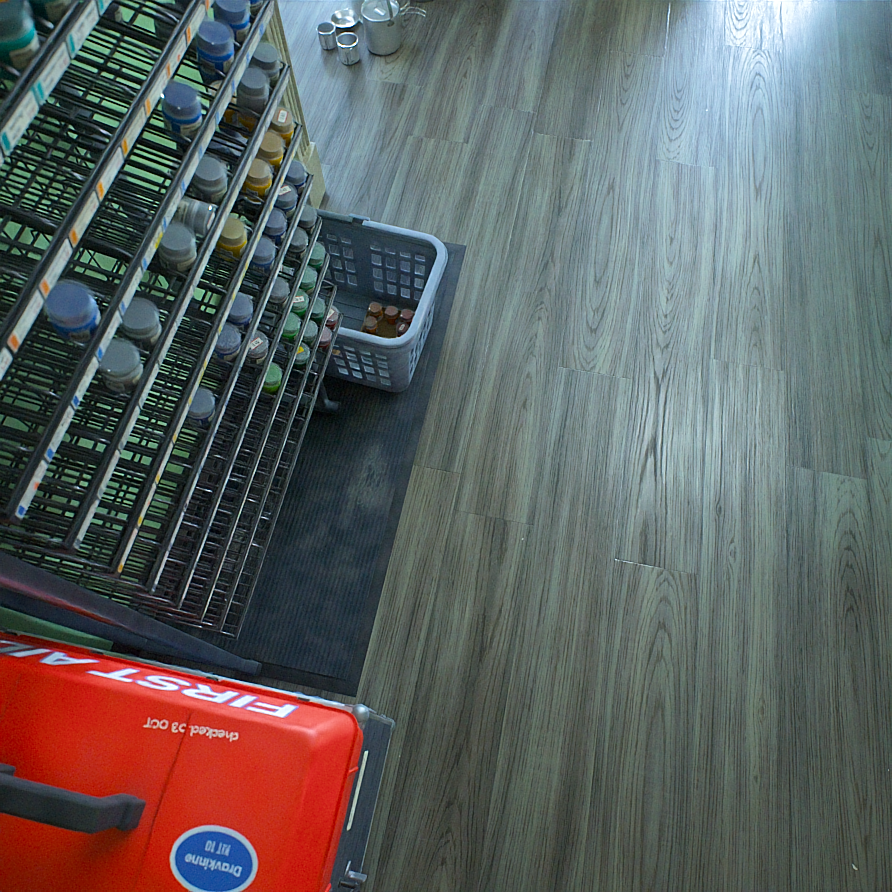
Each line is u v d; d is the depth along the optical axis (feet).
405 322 5.411
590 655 4.424
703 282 5.717
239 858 1.817
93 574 2.085
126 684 2.038
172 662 4.427
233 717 1.971
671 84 6.778
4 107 1.217
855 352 5.407
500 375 5.342
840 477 4.947
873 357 5.385
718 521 4.810
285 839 1.836
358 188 6.209
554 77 6.837
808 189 6.159
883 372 5.325
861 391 5.254
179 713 1.975
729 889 3.867
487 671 4.387
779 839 3.970
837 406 5.199
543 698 4.314
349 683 4.351
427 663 4.411
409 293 5.672
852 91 6.713
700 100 6.675
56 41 1.314
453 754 4.179
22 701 1.993
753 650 4.430
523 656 4.425
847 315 5.561
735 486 4.924
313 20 7.257
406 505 4.881
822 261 5.803
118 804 1.757
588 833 3.991
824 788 4.082
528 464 5.012
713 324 5.533
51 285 1.440
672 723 4.244
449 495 4.911
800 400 5.224
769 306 5.606
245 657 4.420
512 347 5.453
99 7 1.418
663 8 7.297
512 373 5.349
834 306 5.601
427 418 5.183
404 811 4.048
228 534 2.728
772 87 6.747
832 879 3.883
